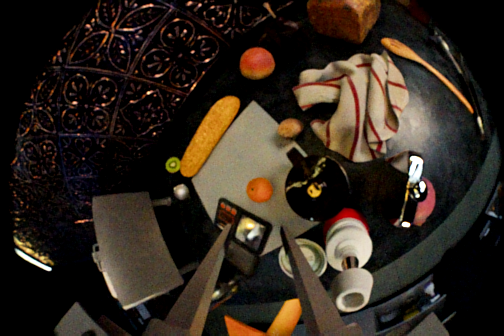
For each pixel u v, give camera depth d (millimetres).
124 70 158
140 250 309
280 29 156
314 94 198
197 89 355
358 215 168
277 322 434
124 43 96
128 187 524
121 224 297
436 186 117
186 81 312
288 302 556
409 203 92
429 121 108
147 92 263
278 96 266
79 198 304
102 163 318
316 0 80
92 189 349
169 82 282
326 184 158
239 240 332
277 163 281
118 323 1242
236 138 328
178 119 418
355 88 138
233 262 362
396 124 148
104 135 254
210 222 395
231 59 310
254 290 336
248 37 254
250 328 319
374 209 193
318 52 203
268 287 313
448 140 84
